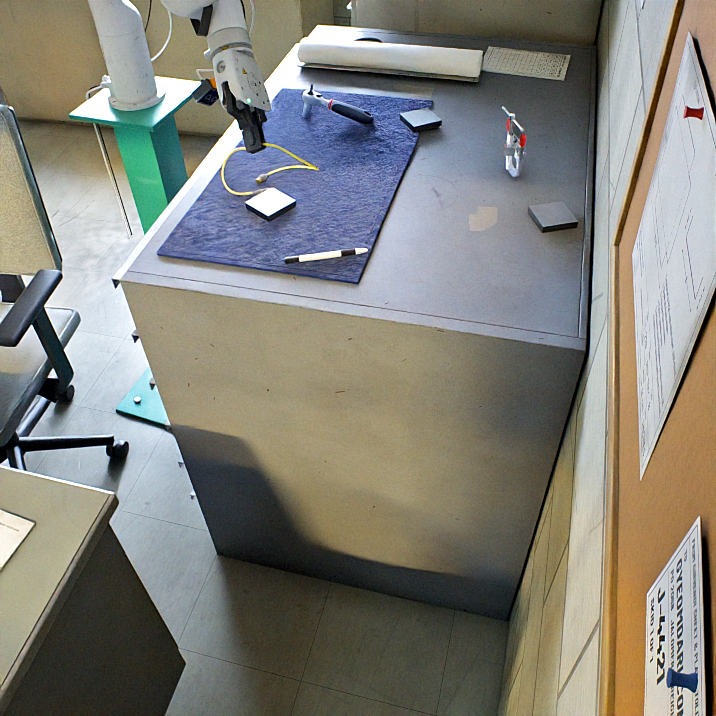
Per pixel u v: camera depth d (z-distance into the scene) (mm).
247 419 1305
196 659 1582
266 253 1150
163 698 1354
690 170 467
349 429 1246
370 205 1236
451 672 1542
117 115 1475
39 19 3039
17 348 1646
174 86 1563
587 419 889
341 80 1609
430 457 1243
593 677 575
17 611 902
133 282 1119
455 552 1454
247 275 1119
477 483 1262
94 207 2904
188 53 2983
